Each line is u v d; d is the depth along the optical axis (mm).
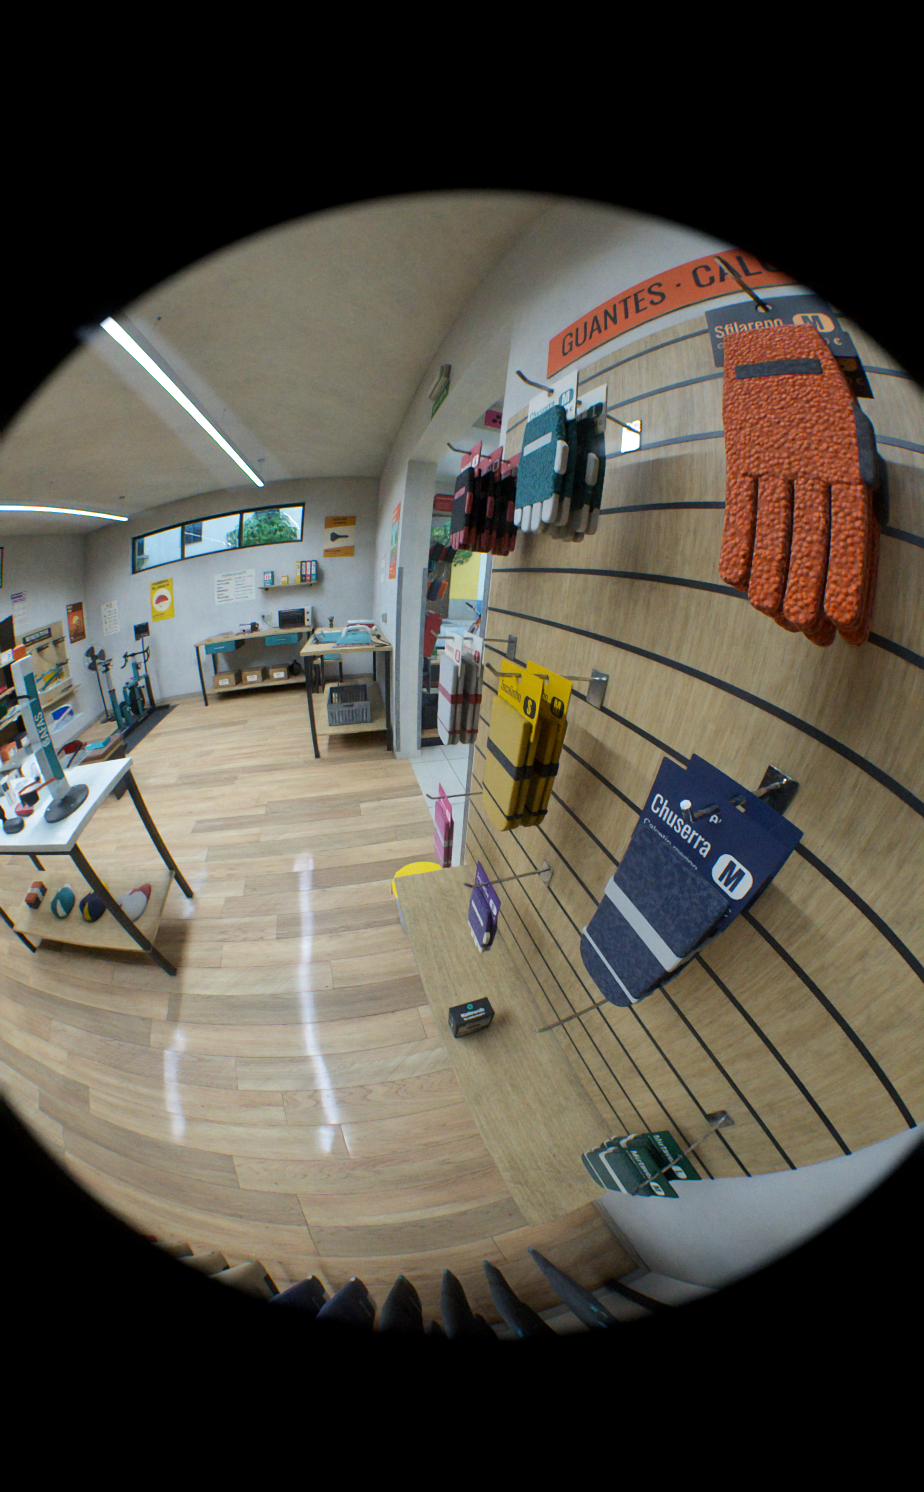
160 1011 701
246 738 2808
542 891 614
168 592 2909
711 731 270
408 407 1573
